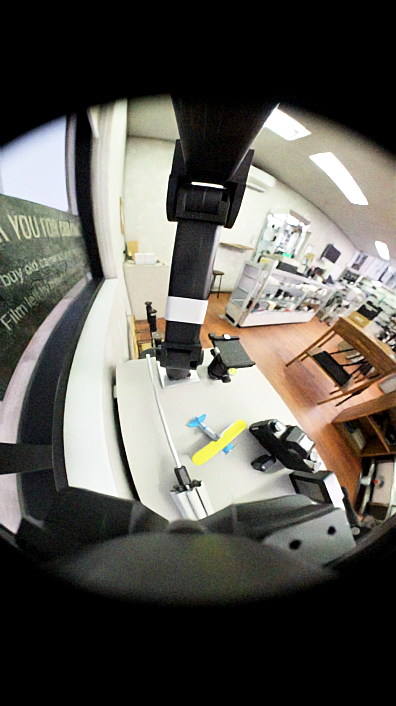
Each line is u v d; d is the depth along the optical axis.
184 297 0.159
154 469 0.176
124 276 1.102
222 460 0.199
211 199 0.089
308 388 1.150
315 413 0.949
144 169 0.611
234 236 1.684
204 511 0.111
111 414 0.246
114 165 0.247
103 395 0.239
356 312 0.704
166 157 0.514
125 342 0.684
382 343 0.594
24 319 0.164
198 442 0.222
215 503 0.139
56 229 0.204
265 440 0.203
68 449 0.145
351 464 0.566
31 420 0.140
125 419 0.235
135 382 0.298
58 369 0.218
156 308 1.544
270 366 1.312
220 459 0.200
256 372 0.363
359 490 0.370
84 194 0.257
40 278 0.198
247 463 0.196
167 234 1.457
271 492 0.150
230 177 0.065
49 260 0.217
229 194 0.085
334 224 1.504
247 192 1.045
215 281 2.387
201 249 0.127
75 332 0.304
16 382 0.773
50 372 0.210
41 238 0.163
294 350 1.570
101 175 0.215
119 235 0.834
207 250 0.128
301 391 1.117
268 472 0.181
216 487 0.161
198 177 0.070
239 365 0.231
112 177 0.290
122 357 0.526
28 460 0.076
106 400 0.246
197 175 0.067
